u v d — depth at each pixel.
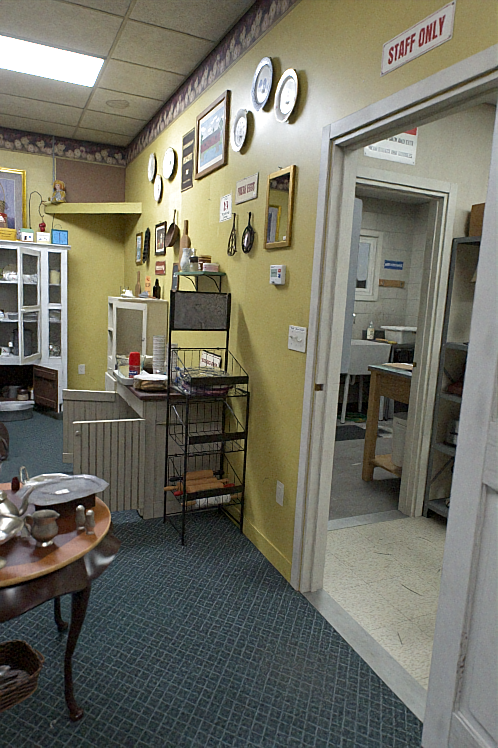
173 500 3.220
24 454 4.219
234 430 3.173
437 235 3.148
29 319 5.454
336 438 5.188
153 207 4.848
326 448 2.373
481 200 3.219
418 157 2.968
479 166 3.168
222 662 1.979
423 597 2.487
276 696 1.826
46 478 2.078
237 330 3.106
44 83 4.154
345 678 1.930
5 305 5.645
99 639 2.070
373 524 3.263
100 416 3.813
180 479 2.903
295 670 1.957
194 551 2.805
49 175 5.643
